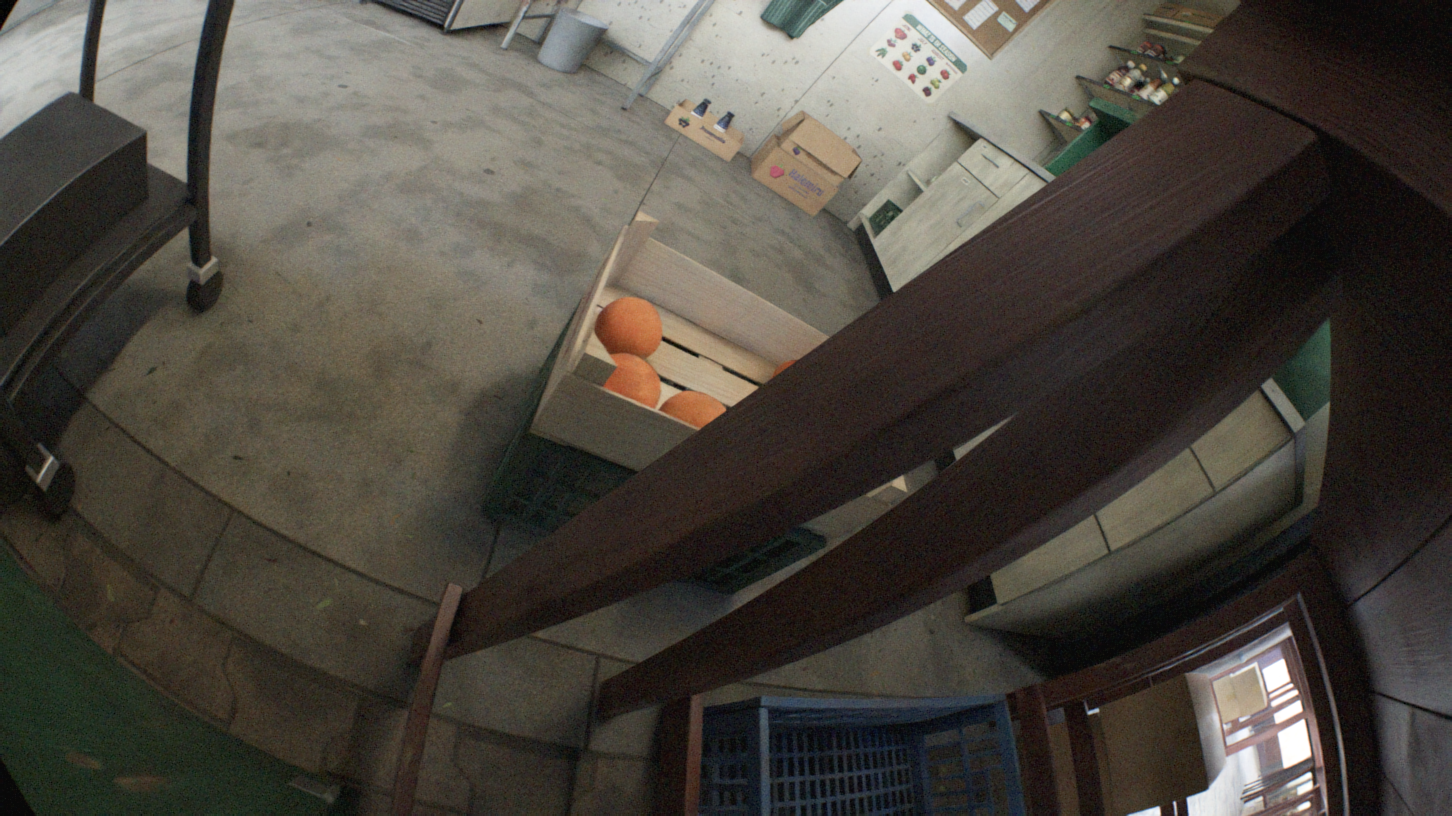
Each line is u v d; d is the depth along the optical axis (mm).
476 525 583
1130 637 984
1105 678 605
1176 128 80
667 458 189
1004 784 779
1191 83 79
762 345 772
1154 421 119
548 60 1734
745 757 405
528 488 666
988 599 1095
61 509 166
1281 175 56
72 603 138
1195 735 558
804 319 1548
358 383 580
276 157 652
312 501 452
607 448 483
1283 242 85
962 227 1760
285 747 264
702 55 2038
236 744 171
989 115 2175
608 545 187
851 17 1871
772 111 2253
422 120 1019
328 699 334
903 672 854
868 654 836
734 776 540
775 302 1501
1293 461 624
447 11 1307
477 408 690
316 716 313
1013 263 107
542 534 627
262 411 457
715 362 714
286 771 182
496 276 875
